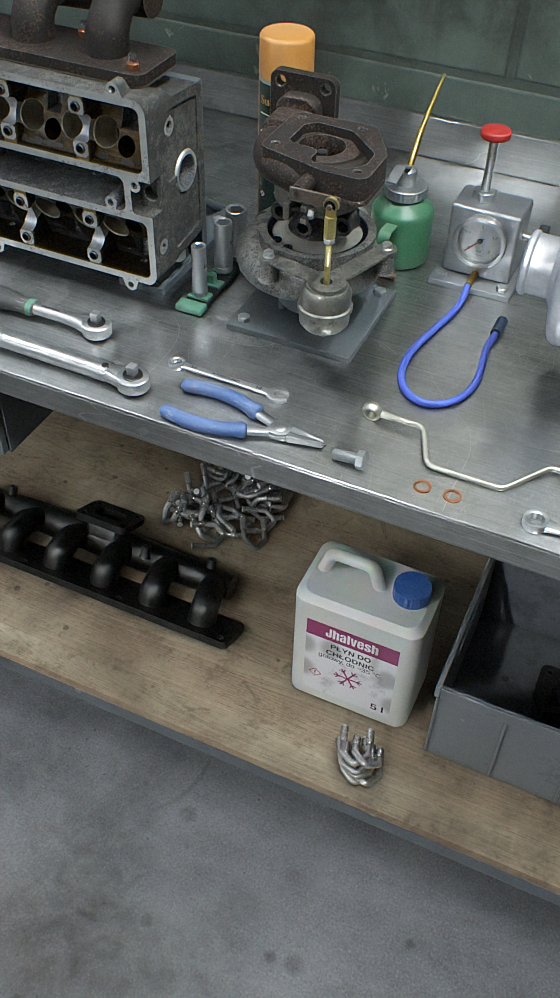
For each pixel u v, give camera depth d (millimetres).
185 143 1080
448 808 1394
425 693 1531
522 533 895
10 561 1647
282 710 1503
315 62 1439
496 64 1332
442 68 1367
